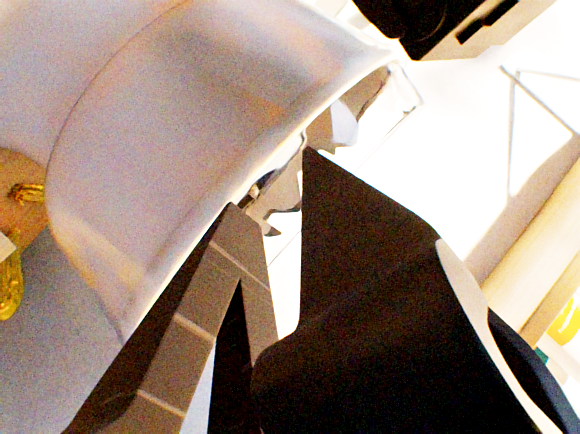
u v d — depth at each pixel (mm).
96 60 275
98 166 246
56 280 569
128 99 241
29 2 273
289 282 574
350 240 64
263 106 231
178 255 227
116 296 259
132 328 257
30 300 565
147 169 235
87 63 276
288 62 243
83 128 250
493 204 594
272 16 263
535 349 494
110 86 246
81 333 560
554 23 637
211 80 237
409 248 54
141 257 239
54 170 266
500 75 621
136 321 251
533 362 68
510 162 603
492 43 177
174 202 229
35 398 546
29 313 562
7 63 284
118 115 242
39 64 282
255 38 250
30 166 454
